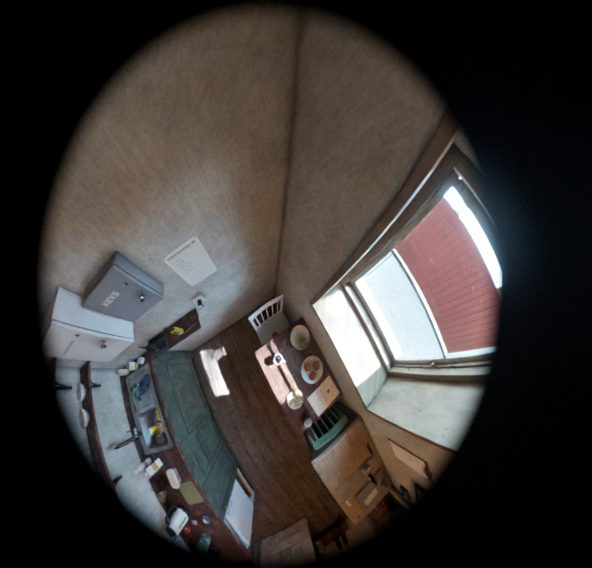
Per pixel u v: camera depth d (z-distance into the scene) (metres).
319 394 0.928
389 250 0.495
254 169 0.430
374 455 0.523
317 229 0.527
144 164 0.196
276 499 0.848
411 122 0.080
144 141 0.159
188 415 0.948
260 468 1.081
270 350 1.082
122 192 0.193
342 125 0.208
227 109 0.223
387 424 0.405
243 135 0.307
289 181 0.540
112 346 0.350
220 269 0.783
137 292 0.379
